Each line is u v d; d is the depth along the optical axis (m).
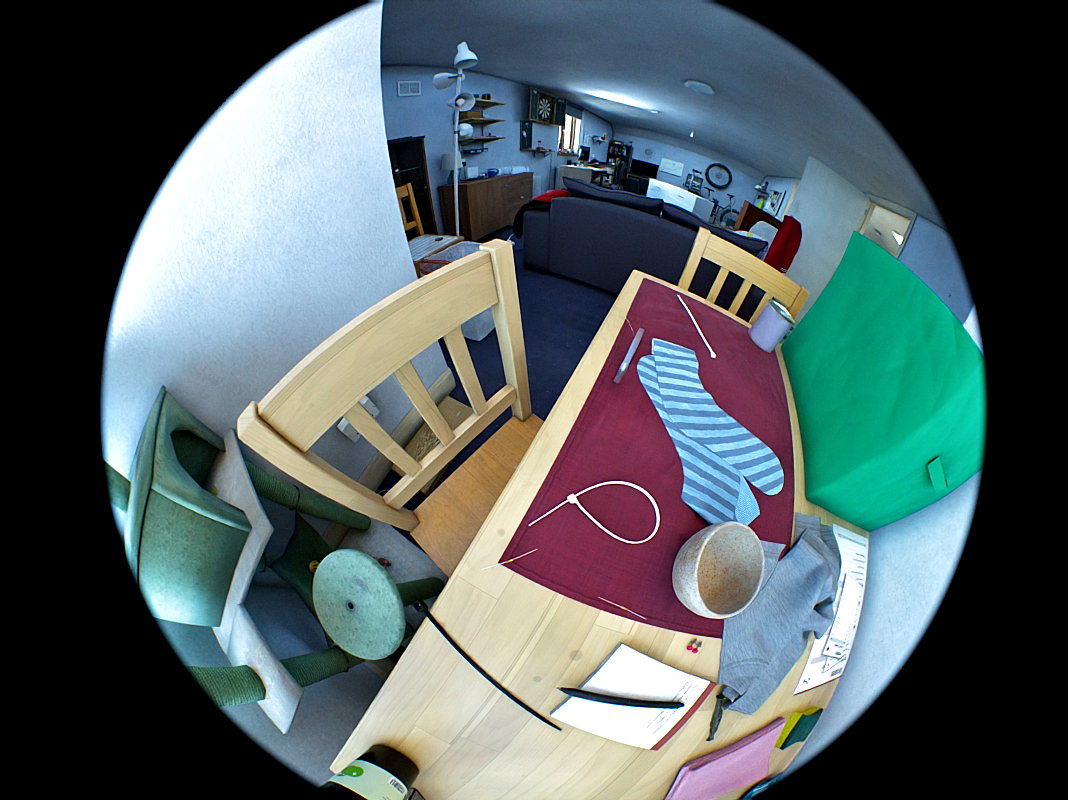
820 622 0.091
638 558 0.206
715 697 0.100
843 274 0.187
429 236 1.331
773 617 0.137
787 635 0.107
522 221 1.588
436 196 1.699
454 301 0.292
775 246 1.522
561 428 0.282
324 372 0.197
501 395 0.502
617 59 0.514
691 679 0.120
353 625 0.261
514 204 2.236
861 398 0.156
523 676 0.140
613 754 0.071
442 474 0.965
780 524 0.212
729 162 2.861
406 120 0.868
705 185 3.789
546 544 0.214
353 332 0.206
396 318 0.240
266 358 0.342
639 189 4.543
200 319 0.137
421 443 1.006
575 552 0.210
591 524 0.225
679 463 0.261
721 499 0.231
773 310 0.335
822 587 0.116
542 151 2.444
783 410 0.313
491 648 0.155
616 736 0.087
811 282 1.434
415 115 0.881
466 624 0.167
